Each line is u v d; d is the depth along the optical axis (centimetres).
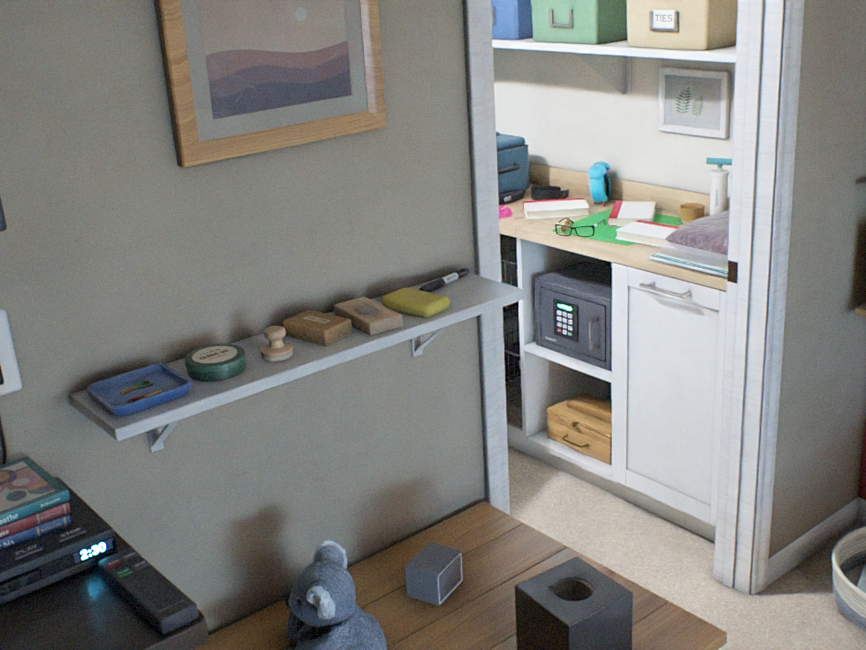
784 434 290.8
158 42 149.1
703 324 298.2
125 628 118.9
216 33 153.1
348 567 195.1
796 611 291.6
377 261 184.1
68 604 123.9
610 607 158.4
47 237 145.7
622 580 186.0
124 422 142.7
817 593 298.7
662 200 358.0
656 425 323.4
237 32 155.2
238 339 169.7
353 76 170.1
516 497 359.7
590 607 157.6
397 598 185.0
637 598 180.7
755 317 272.2
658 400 319.9
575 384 387.9
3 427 148.2
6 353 145.4
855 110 273.9
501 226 353.2
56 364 151.0
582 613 156.4
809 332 286.1
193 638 118.9
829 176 273.4
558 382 381.4
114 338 155.8
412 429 199.3
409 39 177.0
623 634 162.0
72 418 154.6
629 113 361.1
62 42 140.5
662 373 315.6
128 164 150.7
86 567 129.9
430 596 181.8
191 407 147.4
